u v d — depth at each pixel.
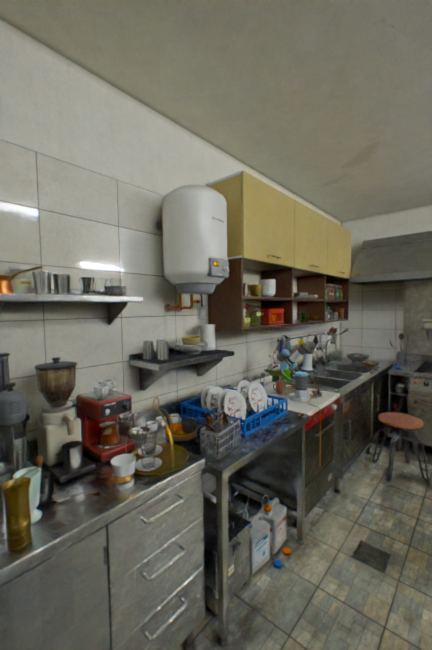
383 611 1.553
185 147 2.022
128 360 1.742
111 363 1.663
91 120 1.539
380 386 3.391
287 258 2.436
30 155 1.338
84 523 0.936
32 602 0.838
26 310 1.344
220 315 2.153
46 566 0.863
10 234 1.290
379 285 3.968
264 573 1.785
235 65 1.496
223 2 1.188
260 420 1.747
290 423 1.832
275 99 1.743
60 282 1.301
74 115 1.475
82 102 1.502
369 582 1.718
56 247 1.431
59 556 0.889
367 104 1.797
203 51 1.412
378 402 3.168
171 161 1.936
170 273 1.701
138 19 1.253
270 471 2.222
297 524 2.001
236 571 1.621
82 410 1.377
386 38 1.357
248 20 1.264
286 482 2.139
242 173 1.969
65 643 0.909
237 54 1.432
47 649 0.871
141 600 1.114
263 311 2.410
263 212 2.154
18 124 1.301
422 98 1.752
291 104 1.788
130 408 1.396
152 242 1.843
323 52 1.427
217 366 2.332
